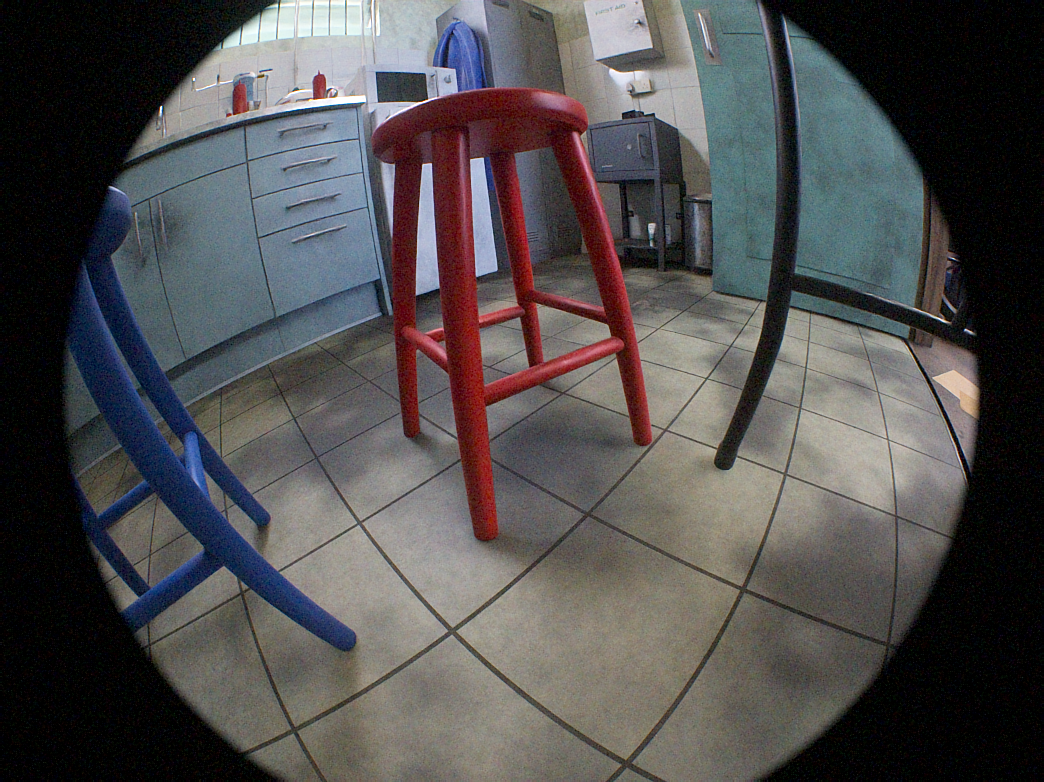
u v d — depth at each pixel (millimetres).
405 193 374
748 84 663
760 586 258
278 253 911
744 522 334
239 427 657
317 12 855
